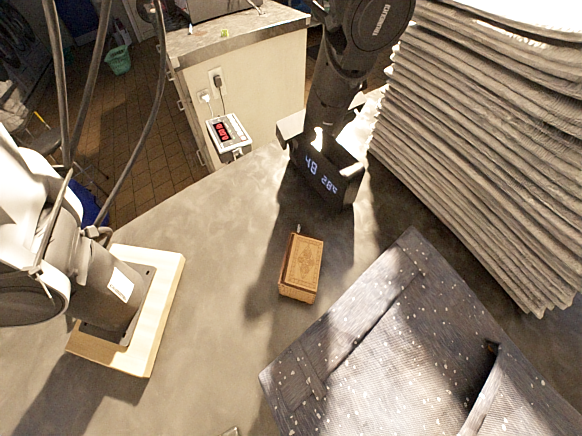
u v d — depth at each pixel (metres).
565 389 0.190
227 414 0.203
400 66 0.271
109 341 0.219
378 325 0.202
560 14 0.151
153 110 0.214
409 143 0.309
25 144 2.130
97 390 0.211
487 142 0.209
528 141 0.174
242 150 0.612
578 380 0.193
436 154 0.277
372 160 0.383
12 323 0.126
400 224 0.310
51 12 0.105
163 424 0.197
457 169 0.256
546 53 0.140
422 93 0.257
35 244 0.129
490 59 0.190
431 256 0.238
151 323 0.233
